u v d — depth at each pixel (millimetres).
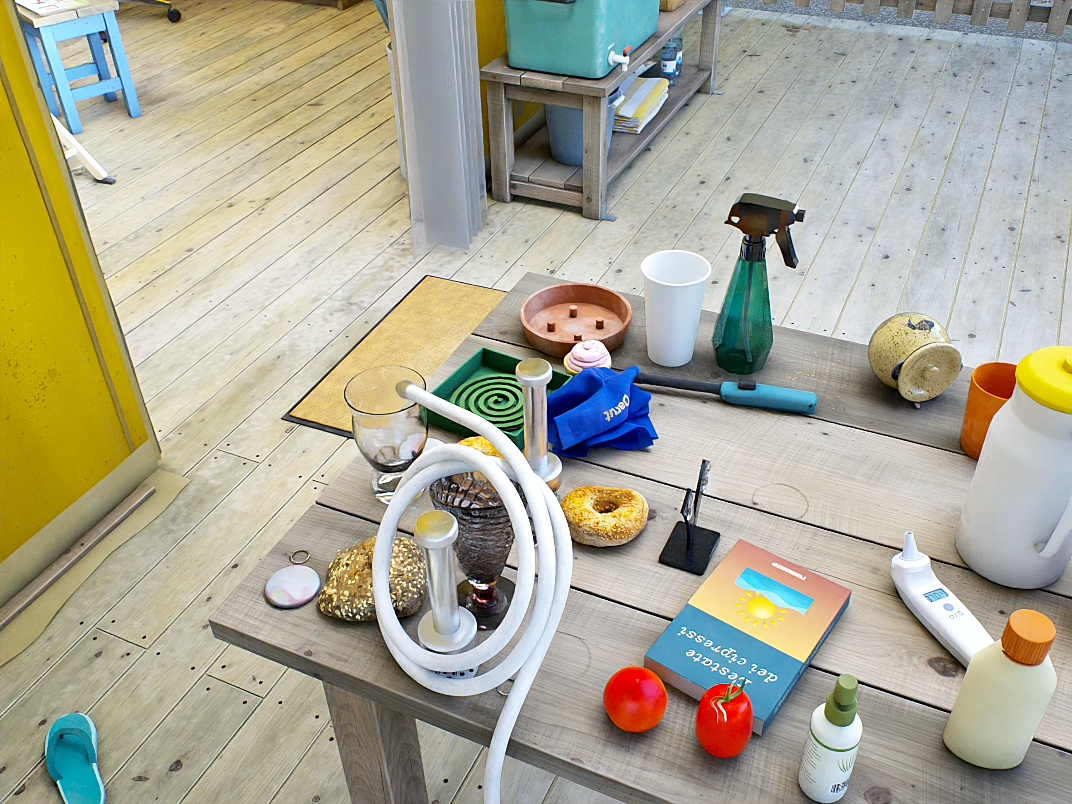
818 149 3707
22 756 1769
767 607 997
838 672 962
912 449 1215
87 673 1908
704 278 1278
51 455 2061
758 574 1032
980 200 3366
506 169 3343
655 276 1347
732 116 3971
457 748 1762
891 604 1025
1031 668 801
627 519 1083
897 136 3783
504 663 903
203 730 1803
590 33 2967
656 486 1173
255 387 2619
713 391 1290
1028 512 975
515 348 1404
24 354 1940
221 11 5234
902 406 1281
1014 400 961
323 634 1012
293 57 4643
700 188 3474
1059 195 3371
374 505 1159
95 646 1959
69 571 2114
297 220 3356
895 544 1091
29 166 1848
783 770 880
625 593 1045
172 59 4661
